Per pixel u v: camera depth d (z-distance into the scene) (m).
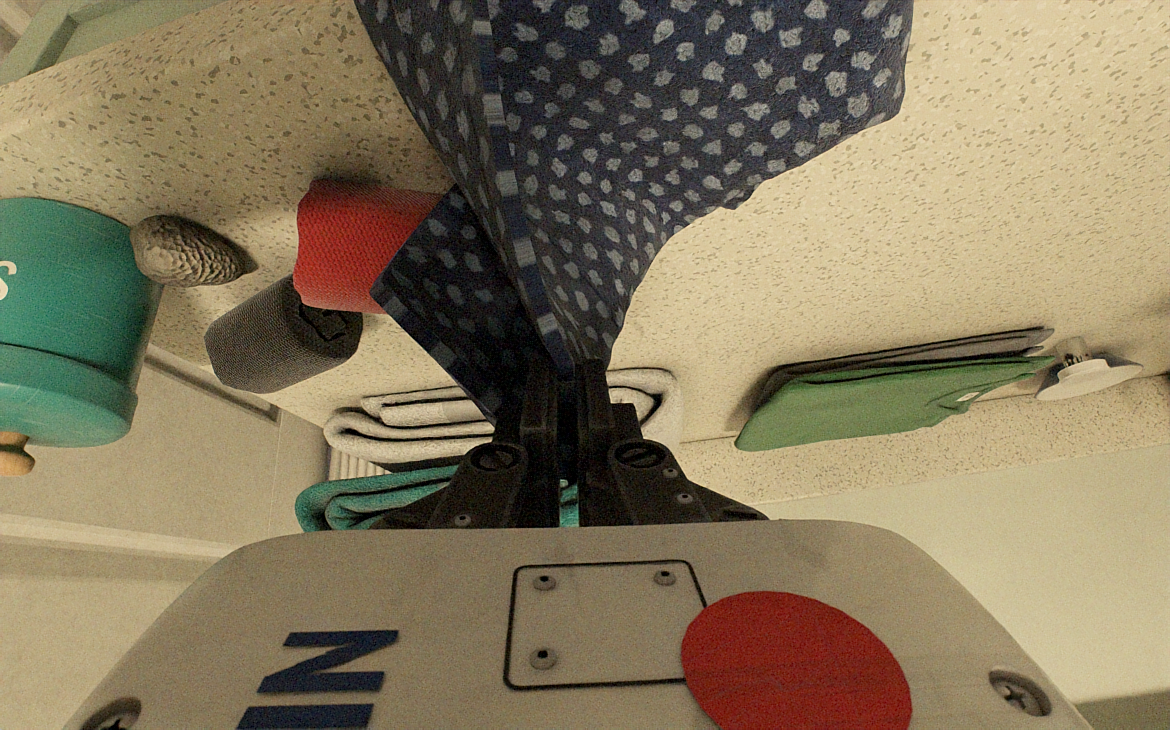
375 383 0.446
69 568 0.393
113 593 0.425
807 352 0.454
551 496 0.111
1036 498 0.607
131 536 0.450
